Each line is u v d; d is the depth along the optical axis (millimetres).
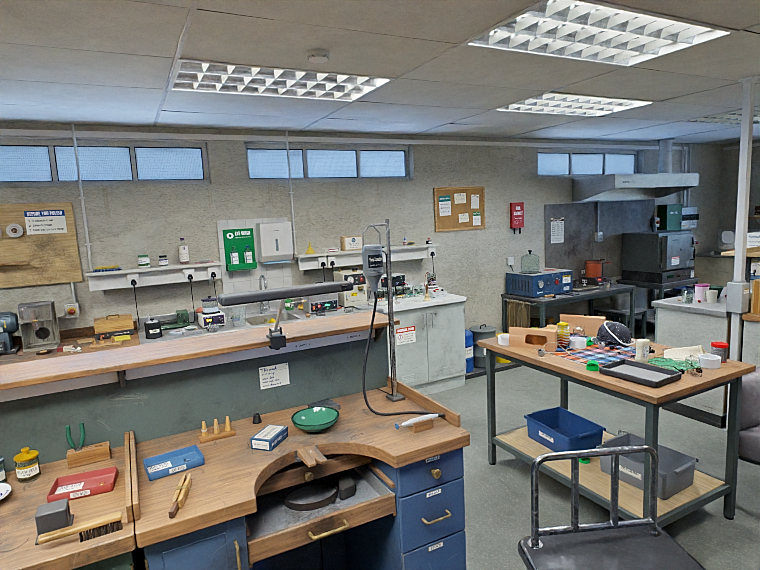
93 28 1955
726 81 3398
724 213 7491
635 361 2589
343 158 4818
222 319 3962
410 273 5171
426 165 5127
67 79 2598
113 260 3914
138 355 1753
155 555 1332
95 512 1380
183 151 4163
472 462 3418
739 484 2996
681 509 2459
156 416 1835
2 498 1477
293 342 2021
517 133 5293
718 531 2583
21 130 3545
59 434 1699
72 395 1705
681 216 6917
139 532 1281
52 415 1684
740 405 2592
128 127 3868
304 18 1963
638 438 2922
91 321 3888
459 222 5371
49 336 3658
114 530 1286
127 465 1537
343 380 2171
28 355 3345
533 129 5083
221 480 1517
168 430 1860
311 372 2099
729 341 3647
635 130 5514
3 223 3554
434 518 1754
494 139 5489
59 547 1235
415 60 2578
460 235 5412
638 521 2139
